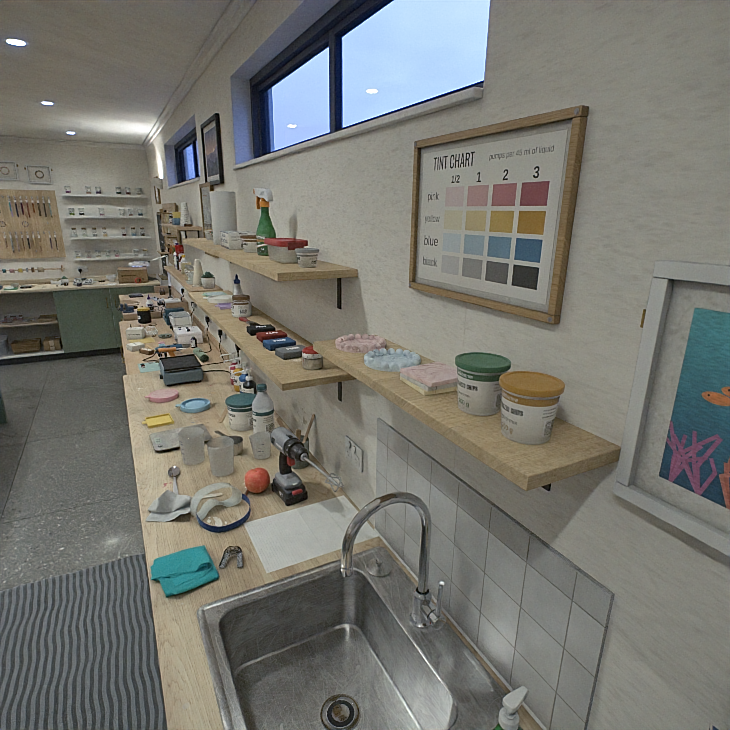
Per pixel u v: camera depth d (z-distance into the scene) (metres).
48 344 6.019
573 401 0.743
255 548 1.350
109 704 1.844
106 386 5.166
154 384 2.607
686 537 0.614
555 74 0.696
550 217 0.727
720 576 0.583
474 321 0.925
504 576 0.931
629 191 0.621
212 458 1.837
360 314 1.354
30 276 6.057
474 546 1.004
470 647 1.050
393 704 1.101
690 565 0.614
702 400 0.564
